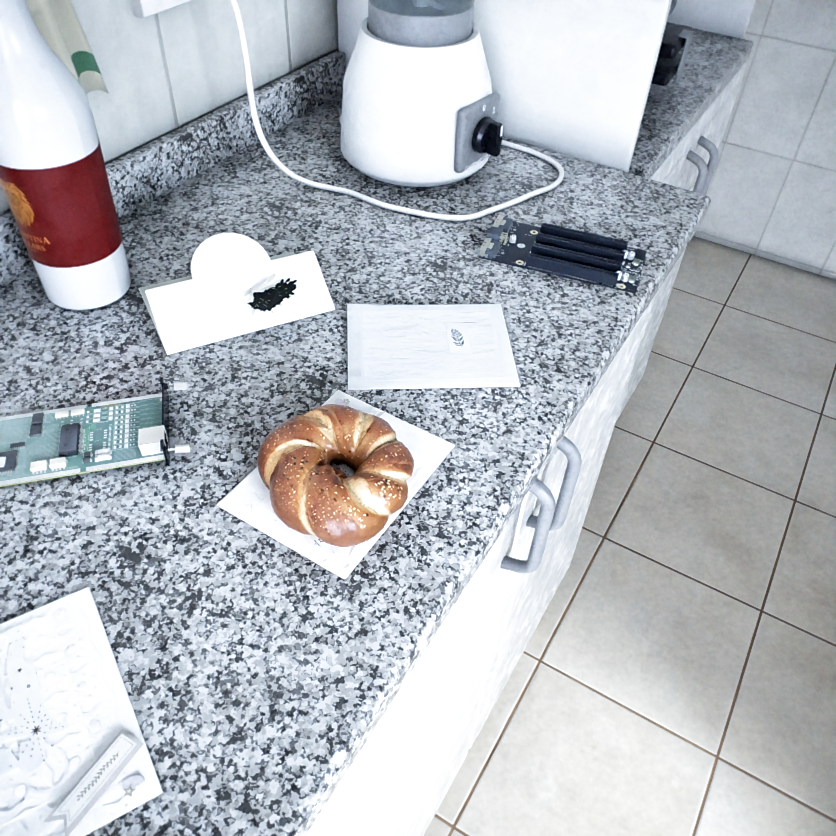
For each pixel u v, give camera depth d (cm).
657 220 81.1
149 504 51.3
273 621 45.4
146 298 67.5
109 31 70.1
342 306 68.0
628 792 122.8
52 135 55.0
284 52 91.8
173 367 61.2
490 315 67.2
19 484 52.0
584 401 63.1
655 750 127.8
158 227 76.1
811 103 207.5
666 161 98.7
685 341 207.9
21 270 69.6
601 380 82.6
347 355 63.2
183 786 38.5
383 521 49.1
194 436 55.9
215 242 65.4
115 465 52.8
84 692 41.7
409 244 75.8
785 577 153.8
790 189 223.6
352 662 43.7
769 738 130.1
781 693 136.0
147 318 65.6
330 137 92.2
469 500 52.6
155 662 43.2
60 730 40.0
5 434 54.9
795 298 224.7
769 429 184.5
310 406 58.7
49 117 54.3
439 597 47.0
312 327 65.6
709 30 126.4
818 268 233.2
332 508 47.3
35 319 64.9
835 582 153.5
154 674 42.7
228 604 46.1
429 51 74.7
